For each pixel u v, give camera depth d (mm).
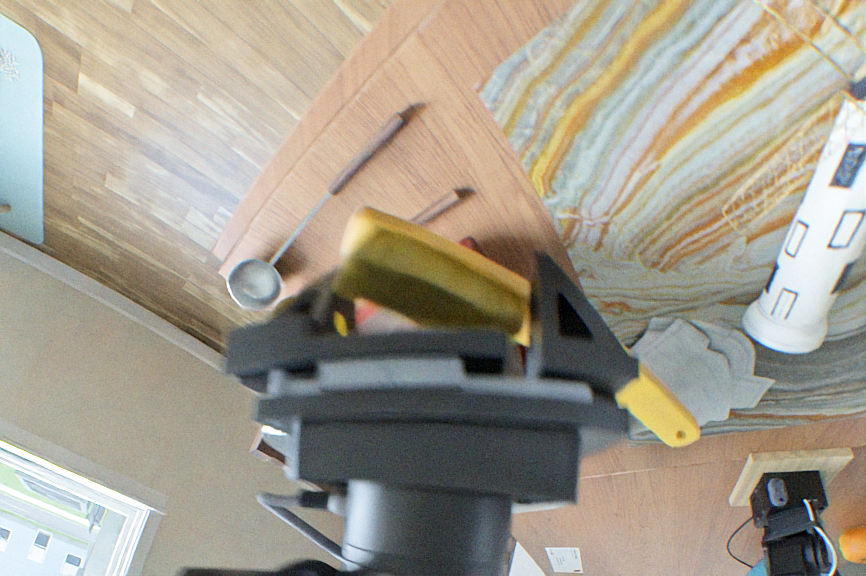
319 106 177
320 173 229
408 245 92
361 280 93
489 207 220
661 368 286
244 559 1604
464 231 253
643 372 110
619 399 130
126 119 483
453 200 218
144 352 1283
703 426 328
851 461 208
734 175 95
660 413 124
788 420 233
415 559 91
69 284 1032
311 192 251
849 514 268
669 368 277
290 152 225
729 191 106
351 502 110
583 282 250
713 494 433
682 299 206
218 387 1518
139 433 1292
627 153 125
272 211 278
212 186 703
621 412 59
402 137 180
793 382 194
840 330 123
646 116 96
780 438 262
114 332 1190
